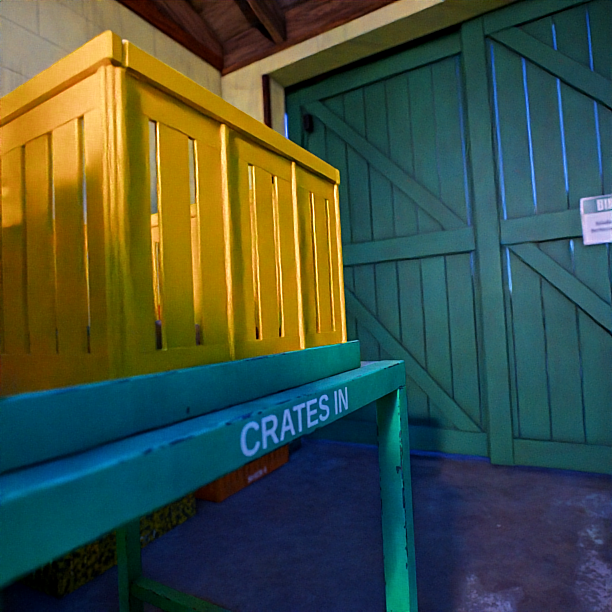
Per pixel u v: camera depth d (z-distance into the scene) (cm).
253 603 117.6
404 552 64.8
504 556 133.6
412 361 240.0
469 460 223.3
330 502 181.4
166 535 158.9
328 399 45.8
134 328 32.9
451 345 231.3
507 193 211.0
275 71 255.1
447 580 123.2
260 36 262.0
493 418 211.5
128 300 32.1
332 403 46.6
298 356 47.6
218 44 273.6
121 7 210.9
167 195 36.6
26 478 21.2
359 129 259.5
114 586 128.2
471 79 217.5
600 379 190.8
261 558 140.3
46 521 20.3
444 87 233.6
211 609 87.6
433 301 236.4
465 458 226.7
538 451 201.3
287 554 142.0
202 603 89.7
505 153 211.5
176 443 27.6
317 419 43.4
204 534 158.5
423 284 239.3
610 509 160.1
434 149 236.4
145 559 142.8
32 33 172.4
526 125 206.7
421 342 239.7
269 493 194.4
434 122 236.4
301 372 47.9
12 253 39.7
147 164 34.9
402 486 65.1
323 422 44.6
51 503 20.6
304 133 279.4
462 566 129.7
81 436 25.6
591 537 141.4
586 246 193.9
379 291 252.6
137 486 24.9
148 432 29.7
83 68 33.5
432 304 236.7
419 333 240.3
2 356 40.6
